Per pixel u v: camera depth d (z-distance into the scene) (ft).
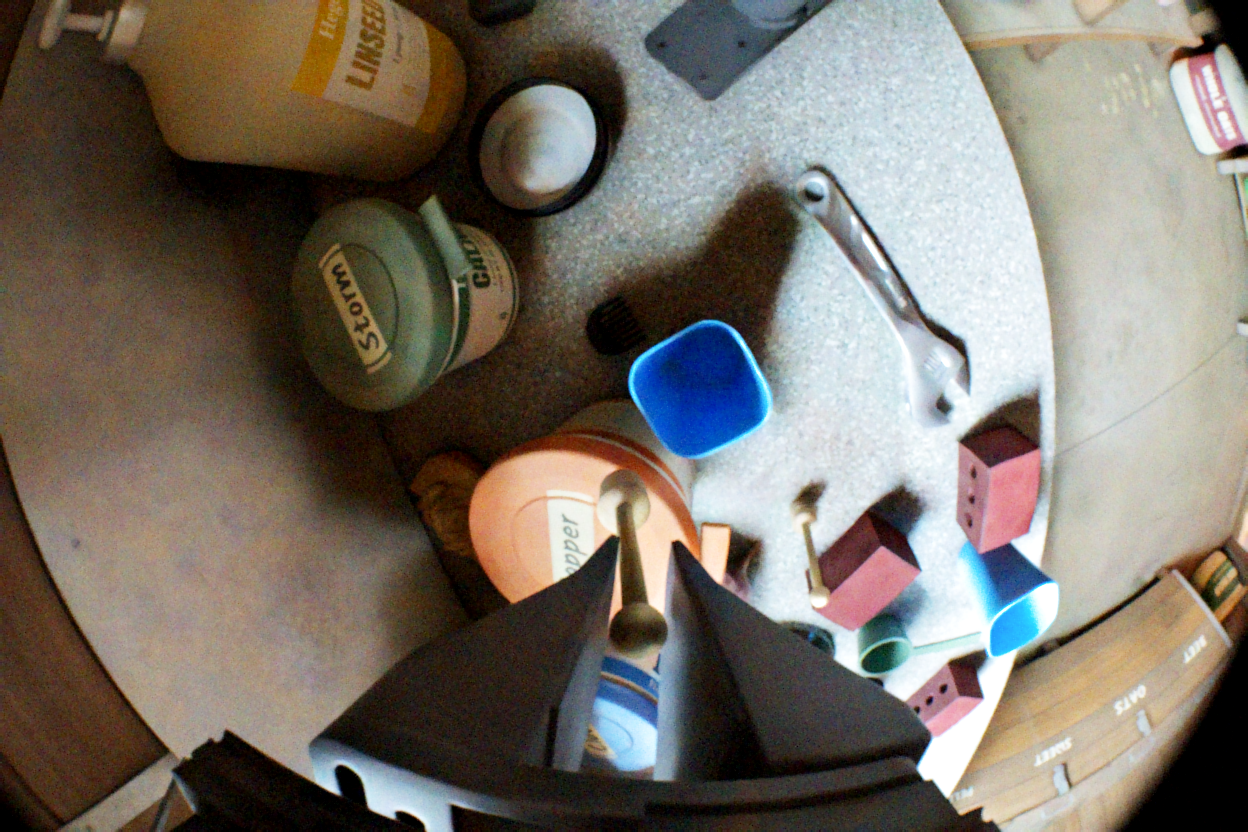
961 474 0.785
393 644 1.132
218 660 0.647
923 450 0.840
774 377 0.949
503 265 1.056
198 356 0.877
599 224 1.021
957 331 0.764
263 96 0.571
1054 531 2.691
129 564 0.555
